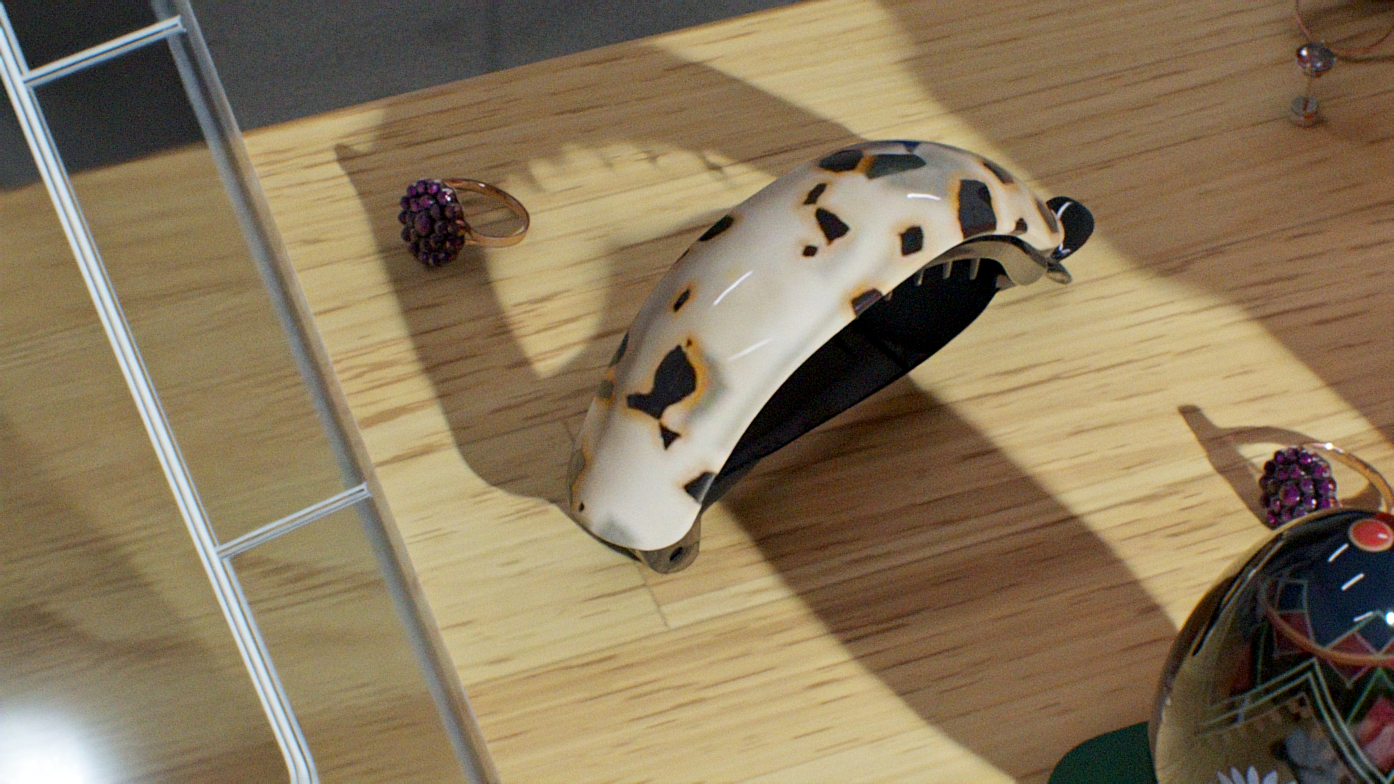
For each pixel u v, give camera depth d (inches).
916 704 18.05
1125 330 20.09
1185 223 20.76
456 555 18.75
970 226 18.25
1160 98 21.59
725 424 17.77
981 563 18.77
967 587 18.64
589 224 20.66
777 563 18.75
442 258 20.15
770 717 17.98
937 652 18.31
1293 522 15.45
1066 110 21.49
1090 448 19.40
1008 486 19.18
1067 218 20.04
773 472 19.23
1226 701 15.39
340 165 21.00
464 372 19.75
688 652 18.29
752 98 21.51
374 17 75.92
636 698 18.05
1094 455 19.36
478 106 21.42
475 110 21.39
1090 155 21.19
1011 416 19.57
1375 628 14.93
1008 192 18.70
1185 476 19.26
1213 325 20.13
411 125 21.28
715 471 17.87
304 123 21.29
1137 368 19.87
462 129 21.26
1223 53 21.92
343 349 19.87
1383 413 19.64
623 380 18.07
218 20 75.78
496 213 20.72
